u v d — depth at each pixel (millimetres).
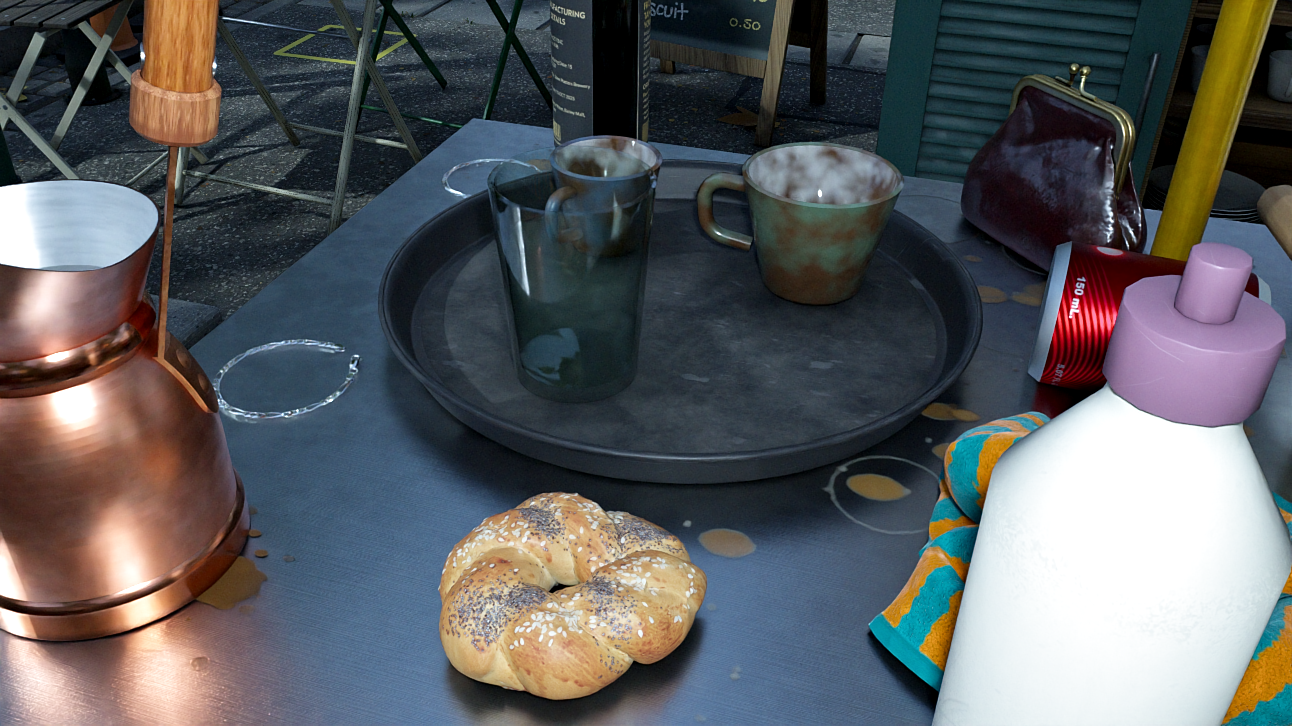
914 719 365
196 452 391
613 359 535
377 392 516
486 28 3675
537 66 3361
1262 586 232
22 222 391
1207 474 229
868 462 479
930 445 489
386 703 367
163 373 380
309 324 566
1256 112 1696
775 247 563
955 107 1806
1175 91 1781
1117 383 231
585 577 395
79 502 361
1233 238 666
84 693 368
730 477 459
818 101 3127
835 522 446
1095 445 239
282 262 2297
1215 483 229
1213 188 544
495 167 735
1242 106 522
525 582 380
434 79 3249
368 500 452
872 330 562
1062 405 517
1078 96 595
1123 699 244
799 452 446
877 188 585
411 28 3663
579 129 689
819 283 567
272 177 2652
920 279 605
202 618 397
